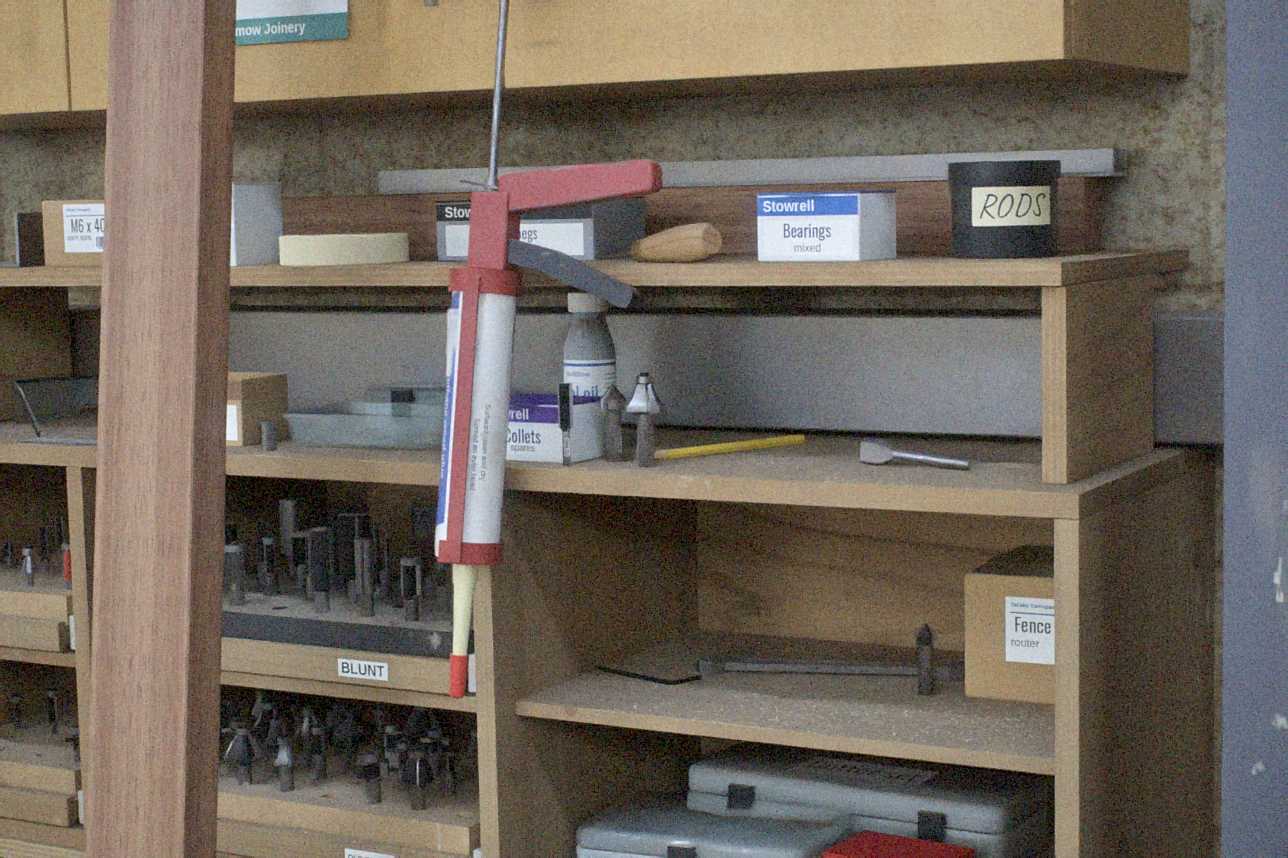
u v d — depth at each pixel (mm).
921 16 1550
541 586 1797
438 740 1936
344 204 2127
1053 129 1841
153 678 1625
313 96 1816
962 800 1790
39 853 1998
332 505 2241
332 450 1855
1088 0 1545
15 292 2195
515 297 1683
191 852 1610
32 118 2120
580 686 1813
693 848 1743
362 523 1892
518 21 1711
